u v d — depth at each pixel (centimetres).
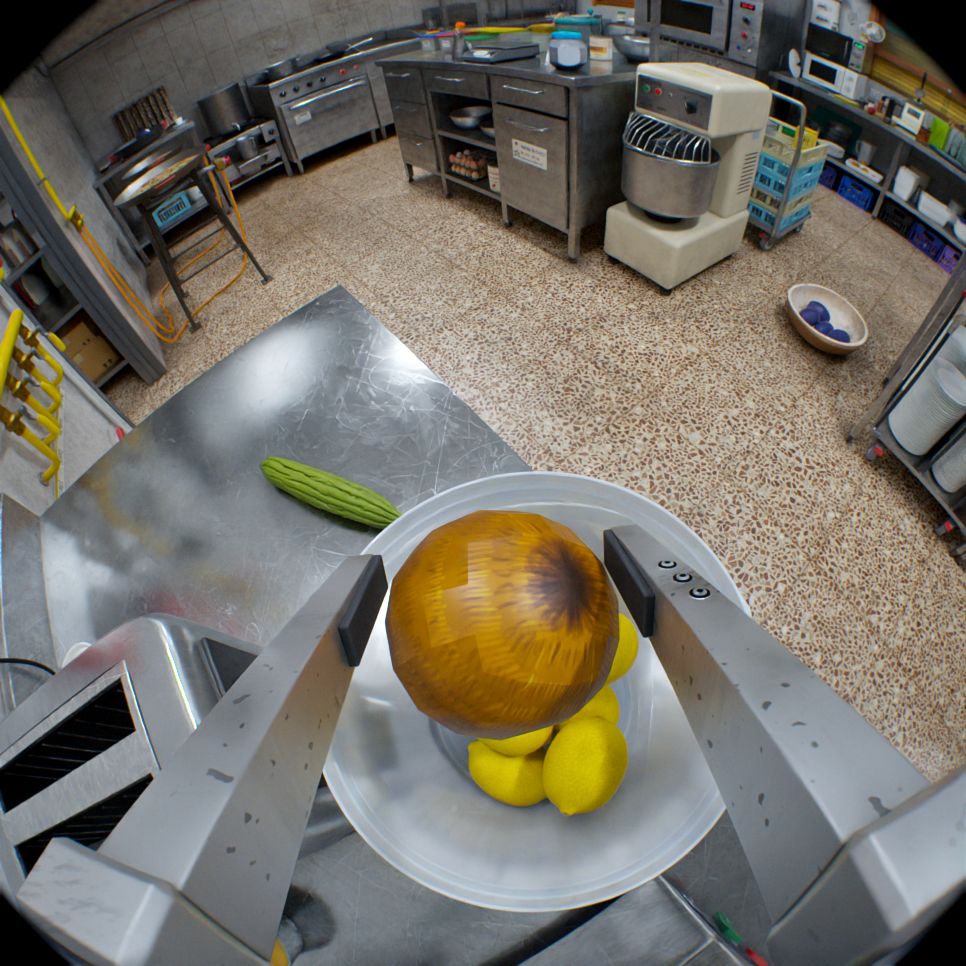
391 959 24.9
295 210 263.8
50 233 108.7
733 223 165.8
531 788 27.6
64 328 165.3
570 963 19.3
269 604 41.9
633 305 179.4
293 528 45.6
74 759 22.0
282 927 24.6
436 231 222.2
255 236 253.6
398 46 246.1
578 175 155.8
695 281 185.3
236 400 55.8
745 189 154.5
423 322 185.5
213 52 209.5
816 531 125.0
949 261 187.0
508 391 162.6
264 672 6.1
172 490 50.0
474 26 268.0
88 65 145.5
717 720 5.1
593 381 161.2
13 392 52.2
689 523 132.1
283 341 60.2
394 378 53.9
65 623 42.5
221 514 47.5
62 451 70.2
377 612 9.9
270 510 47.0
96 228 168.0
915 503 123.2
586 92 126.3
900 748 87.0
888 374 144.3
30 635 37.5
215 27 191.3
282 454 50.4
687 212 145.5
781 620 114.2
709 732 5.3
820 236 205.3
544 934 25.6
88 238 147.4
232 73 235.7
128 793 17.5
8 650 32.1
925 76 114.6
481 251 207.8
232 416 54.5
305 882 28.8
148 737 18.1
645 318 175.1
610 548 10.1
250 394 55.9
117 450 55.1
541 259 200.1
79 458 77.0
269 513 46.8
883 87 160.0
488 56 136.9
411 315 188.7
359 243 225.8
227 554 45.0
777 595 117.8
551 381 163.0
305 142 274.2
